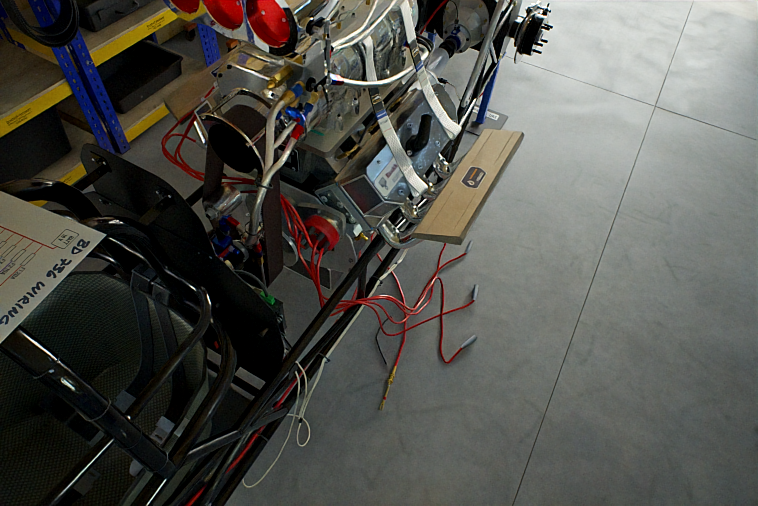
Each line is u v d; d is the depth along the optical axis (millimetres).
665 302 2258
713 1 4039
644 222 2547
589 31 3660
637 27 3730
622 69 3382
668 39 3648
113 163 1012
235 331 1352
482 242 2411
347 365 1992
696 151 2906
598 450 1846
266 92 1234
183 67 2943
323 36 1259
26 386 1319
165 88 2815
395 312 2151
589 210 2577
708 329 2185
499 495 1735
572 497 1744
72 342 1381
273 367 1403
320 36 1276
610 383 2008
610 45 3558
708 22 3829
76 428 1388
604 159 2822
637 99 3184
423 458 1795
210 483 1243
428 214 1488
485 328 2127
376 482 1738
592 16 3795
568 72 3327
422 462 1786
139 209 1110
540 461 1811
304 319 2106
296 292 2184
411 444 1822
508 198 2598
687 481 1799
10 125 2072
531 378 2002
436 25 2635
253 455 1420
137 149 2667
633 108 3124
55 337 1332
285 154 1062
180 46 3264
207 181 1360
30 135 2241
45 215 813
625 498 1752
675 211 2606
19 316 706
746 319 2227
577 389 1985
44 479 1295
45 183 930
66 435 1392
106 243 1121
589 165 2785
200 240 1061
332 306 1471
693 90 3275
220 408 1528
